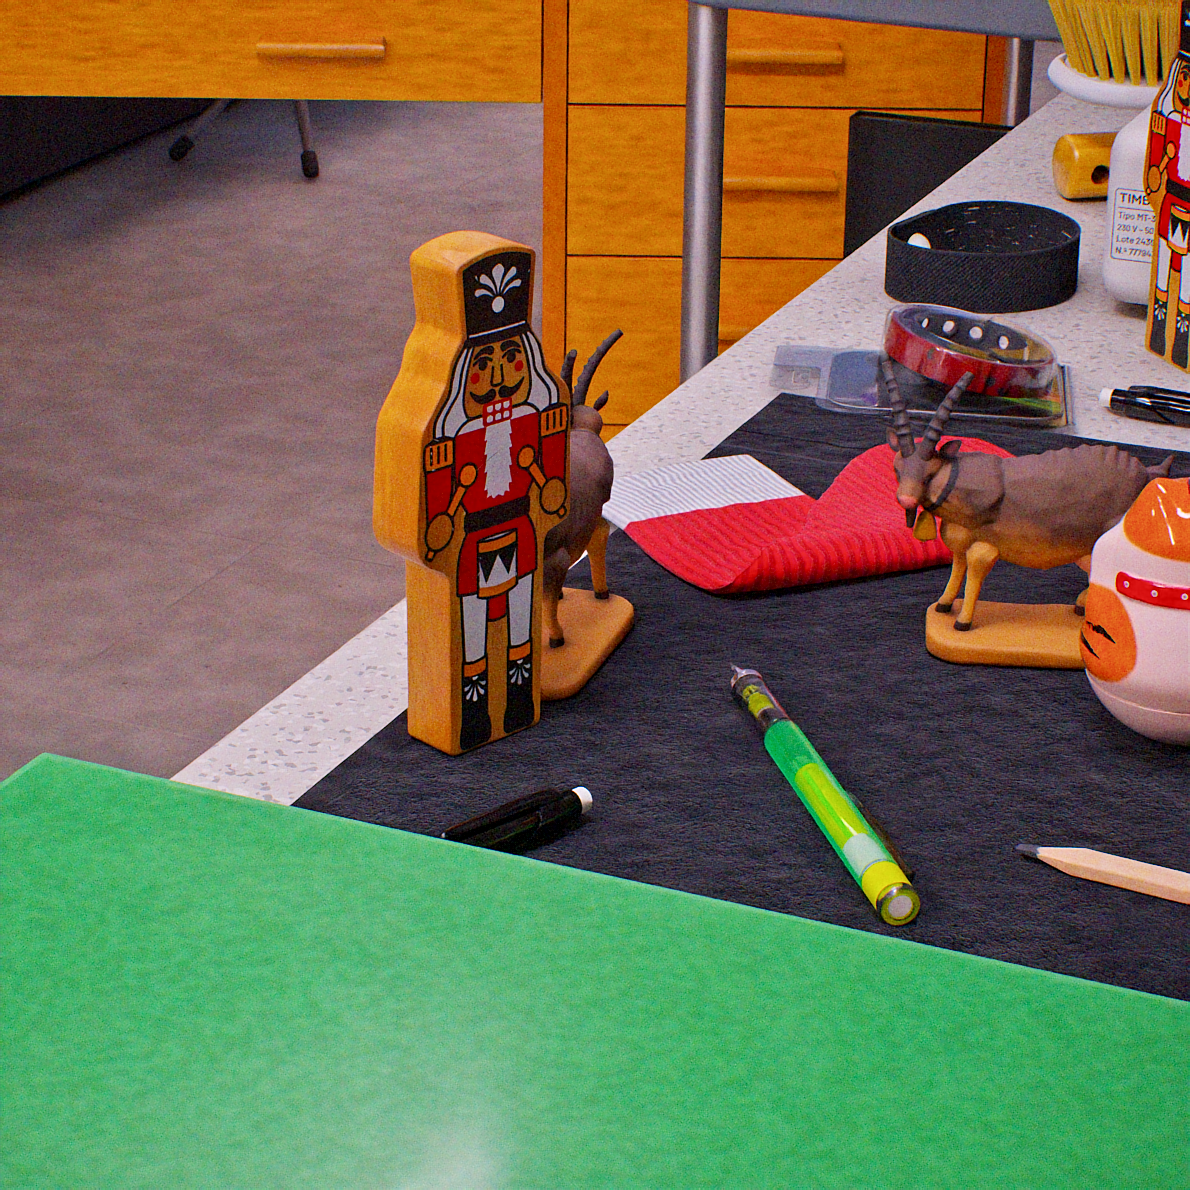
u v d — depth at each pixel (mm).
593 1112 520
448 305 771
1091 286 1240
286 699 859
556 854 766
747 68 2630
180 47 2629
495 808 761
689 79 1877
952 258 1197
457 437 781
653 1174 502
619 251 2695
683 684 863
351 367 3828
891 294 1221
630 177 2669
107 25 2622
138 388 3744
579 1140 512
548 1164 505
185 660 2985
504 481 798
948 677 868
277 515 3350
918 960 570
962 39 2617
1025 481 863
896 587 930
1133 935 731
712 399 1104
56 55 2633
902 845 772
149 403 3693
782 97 2639
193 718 2861
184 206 4518
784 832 778
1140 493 804
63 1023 545
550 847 769
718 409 1094
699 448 1055
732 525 967
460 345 773
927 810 791
